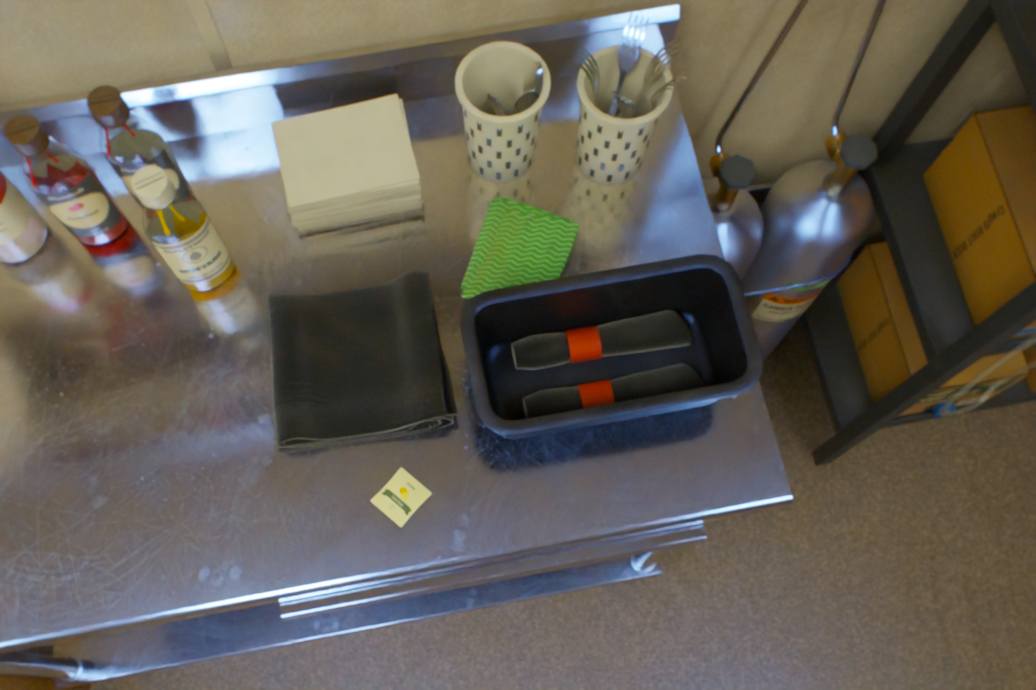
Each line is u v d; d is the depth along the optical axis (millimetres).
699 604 1813
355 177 1008
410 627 1801
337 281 1041
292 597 959
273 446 989
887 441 1902
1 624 939
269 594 947
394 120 1027
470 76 983
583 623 1803
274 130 1022
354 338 1006
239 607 957
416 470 982
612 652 1788
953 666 1781
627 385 970
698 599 1815
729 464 983
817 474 1883
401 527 963
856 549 1842
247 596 946
